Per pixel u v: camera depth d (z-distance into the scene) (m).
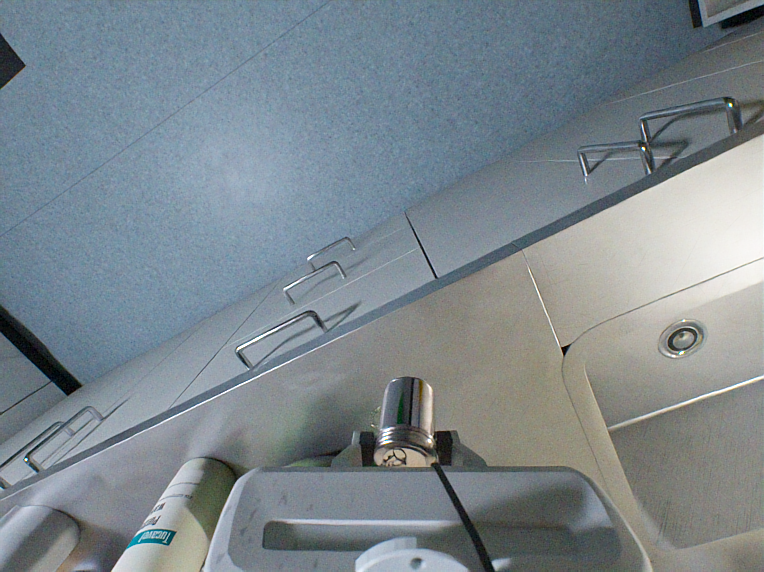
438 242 0.584
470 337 0.362
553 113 1.066
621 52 1.004
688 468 0.536
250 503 0.181
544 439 0.407
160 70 1.067
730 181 0.298
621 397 0.620
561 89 1.042
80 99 1.106
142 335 1.416
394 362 0.377
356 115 1.090
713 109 0.467
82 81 1.087
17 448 0.909
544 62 1.019
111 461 0.448
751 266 0.322
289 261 1.275
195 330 1.141
